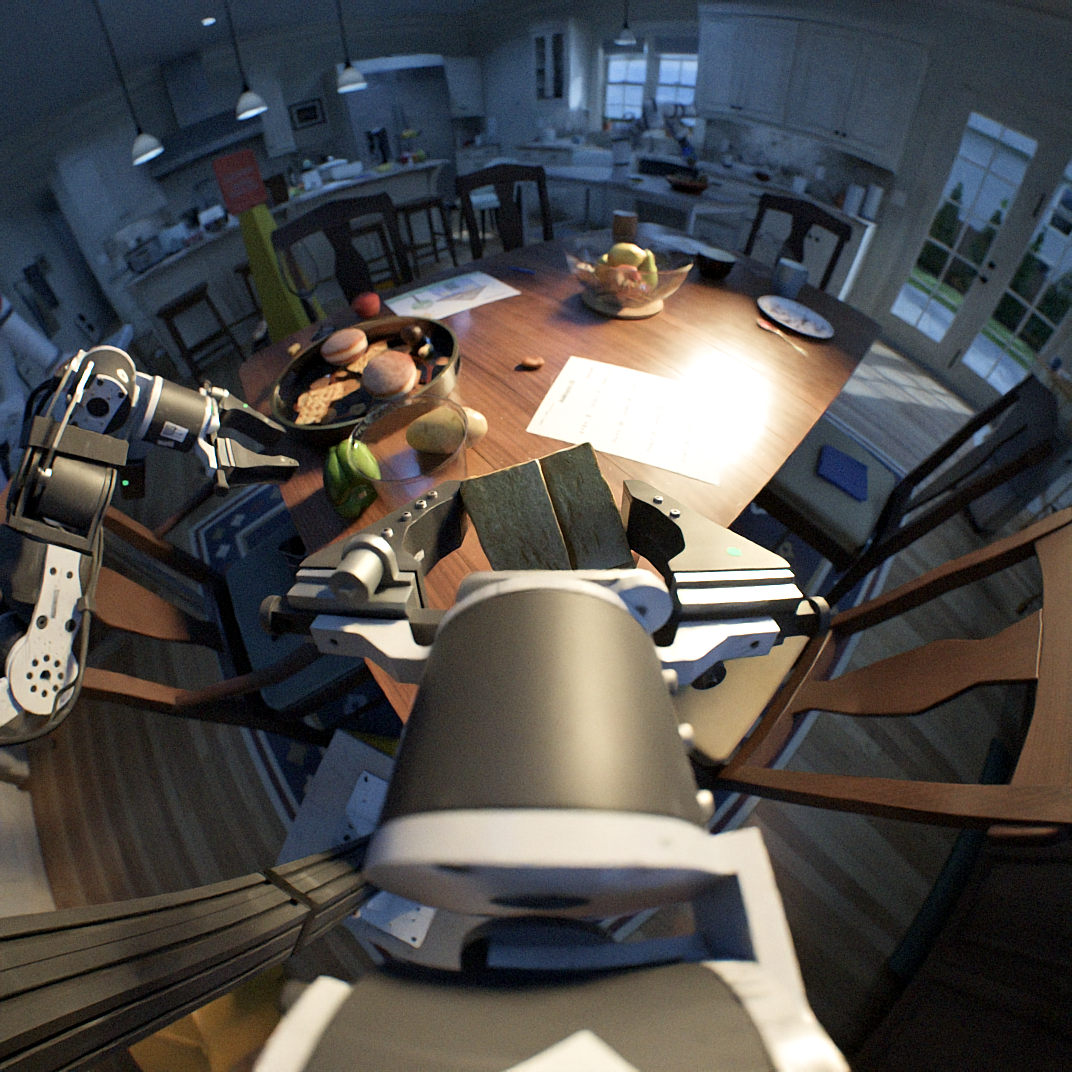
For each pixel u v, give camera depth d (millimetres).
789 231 2044
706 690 594
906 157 1221
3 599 123
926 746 790
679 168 2307
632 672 61
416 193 2502
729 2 1107
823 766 837
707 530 129
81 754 782
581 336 690
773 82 1383
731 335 706
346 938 619
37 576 129
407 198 2491
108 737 852
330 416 576
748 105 1665
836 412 1723
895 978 343
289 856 433
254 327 2414
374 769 532
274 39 1641
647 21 1634
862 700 393
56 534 149
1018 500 974
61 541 153
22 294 1799
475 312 765
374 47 2377
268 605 103
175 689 415
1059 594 163
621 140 1749
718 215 2386
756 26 1079
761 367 638
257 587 728
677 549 134
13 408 580
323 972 540
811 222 1038
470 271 922
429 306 794
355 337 625
